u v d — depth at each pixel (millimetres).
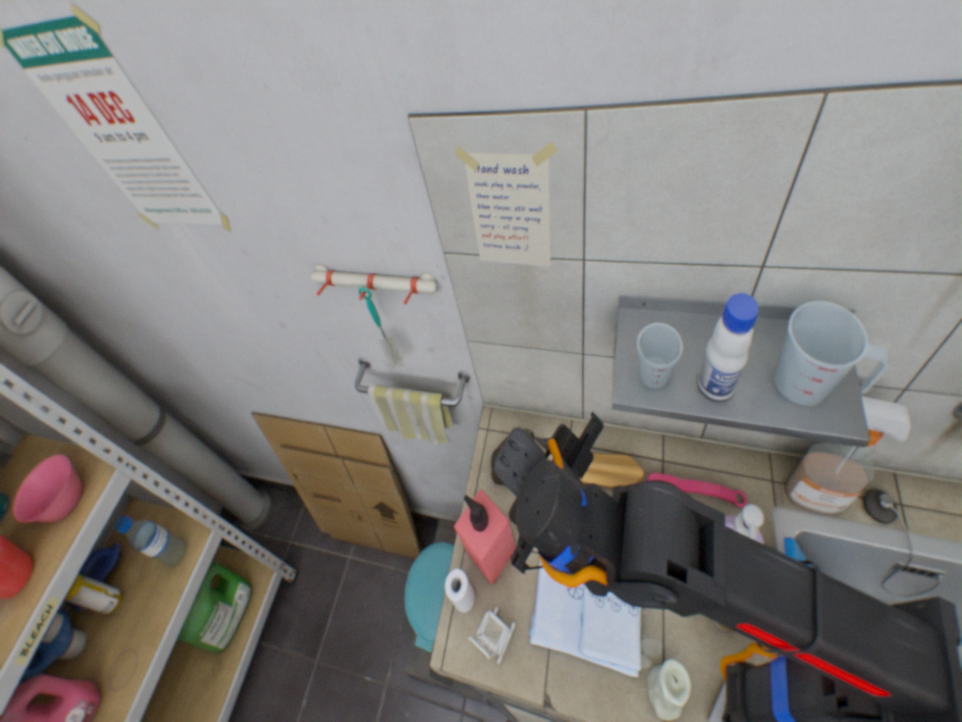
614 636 822
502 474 473
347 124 674
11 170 969
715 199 598
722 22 478
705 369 643
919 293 621
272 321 1115
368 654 1719
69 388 1349
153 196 905
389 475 1510
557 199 656
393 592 1803
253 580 1800
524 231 708
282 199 817
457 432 1272
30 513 1147
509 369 979
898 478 874
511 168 639
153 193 898
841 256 612
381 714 1623
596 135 578
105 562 1483
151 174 862
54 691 1223
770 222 602
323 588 1866
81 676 1367
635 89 539
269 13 595
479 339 933
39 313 1233
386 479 1531
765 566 377
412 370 1104
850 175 541
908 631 379
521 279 783
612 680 806
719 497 896
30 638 1055
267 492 2103
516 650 854
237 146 761
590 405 993
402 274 869
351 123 671
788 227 601
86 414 1500
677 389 679
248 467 2018
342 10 566
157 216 945
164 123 770
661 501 380
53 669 1393
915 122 491
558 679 821
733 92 518
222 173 813
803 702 505
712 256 657
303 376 1277
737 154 554
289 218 846
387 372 1142
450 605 911
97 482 1198
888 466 877
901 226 567
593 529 397
